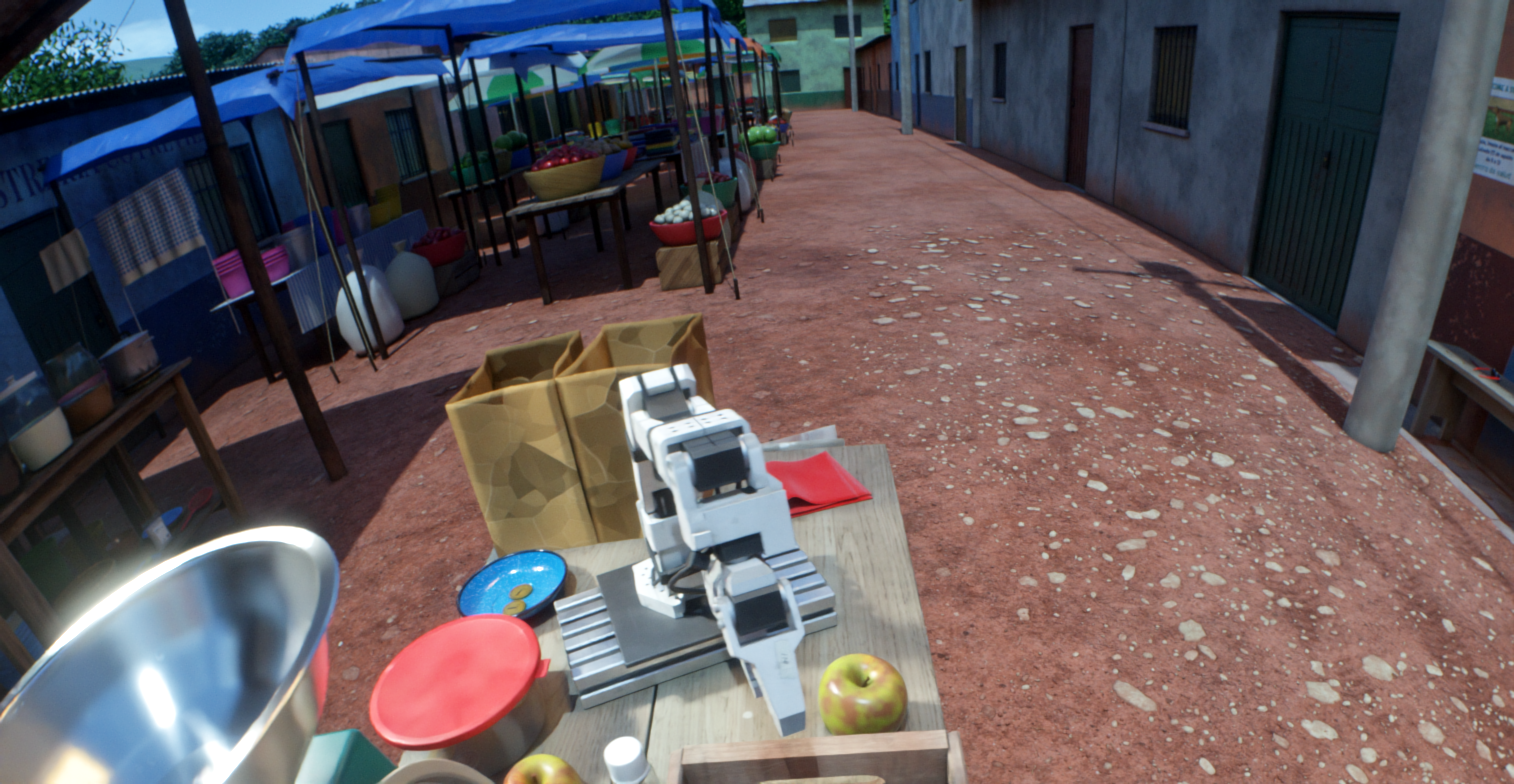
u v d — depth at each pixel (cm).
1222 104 389.8
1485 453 255.9
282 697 23.3
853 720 61.4
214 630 34.2
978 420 262.0
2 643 147.5
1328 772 152.0
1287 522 216.8
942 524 215.6
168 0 112.0
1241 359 316.9
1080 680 172.8
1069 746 160.5
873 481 94.7
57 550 255.1
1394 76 231.1
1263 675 172.2
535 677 63.8
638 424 47.7
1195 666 174.9
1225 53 359.8
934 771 58.1
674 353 75.7
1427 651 177.3
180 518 251.0
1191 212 486.6
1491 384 217.0
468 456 77.1
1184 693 169.2
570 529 87.4
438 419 308.8
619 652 70.5
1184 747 158.8
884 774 58.2
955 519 217.4
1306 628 183.9
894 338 324.4
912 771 58.0
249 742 22.0
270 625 34.2
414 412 321.0
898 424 261.2
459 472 264.8
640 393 49.5
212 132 155.5
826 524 88.5
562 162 347.3
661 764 65.9
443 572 218.8
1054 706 167.8
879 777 58.4
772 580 43.2
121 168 308.8
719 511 41.5
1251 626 184.2
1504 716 160.9
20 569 123.2
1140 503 222.9
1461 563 206.3
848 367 301.2
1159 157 507.0
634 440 53.5
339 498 267.6
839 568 82.6
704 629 69.8
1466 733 157.3
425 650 66.8
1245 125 374.7
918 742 56.6
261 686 34.4
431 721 60.4
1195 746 158.8
